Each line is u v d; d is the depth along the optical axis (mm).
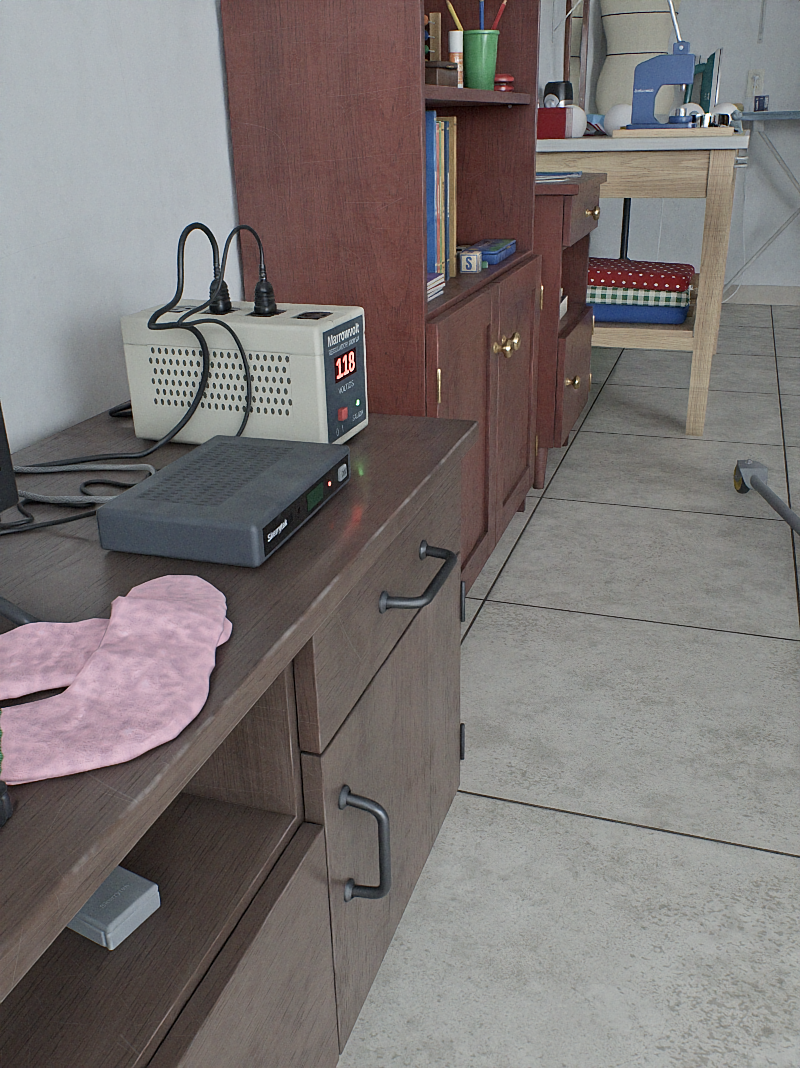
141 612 570
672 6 2416
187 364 905
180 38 1231
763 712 1481
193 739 494
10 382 1004
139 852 696
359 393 949
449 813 1281
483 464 1763
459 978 1034
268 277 1416
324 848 740
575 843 1223
